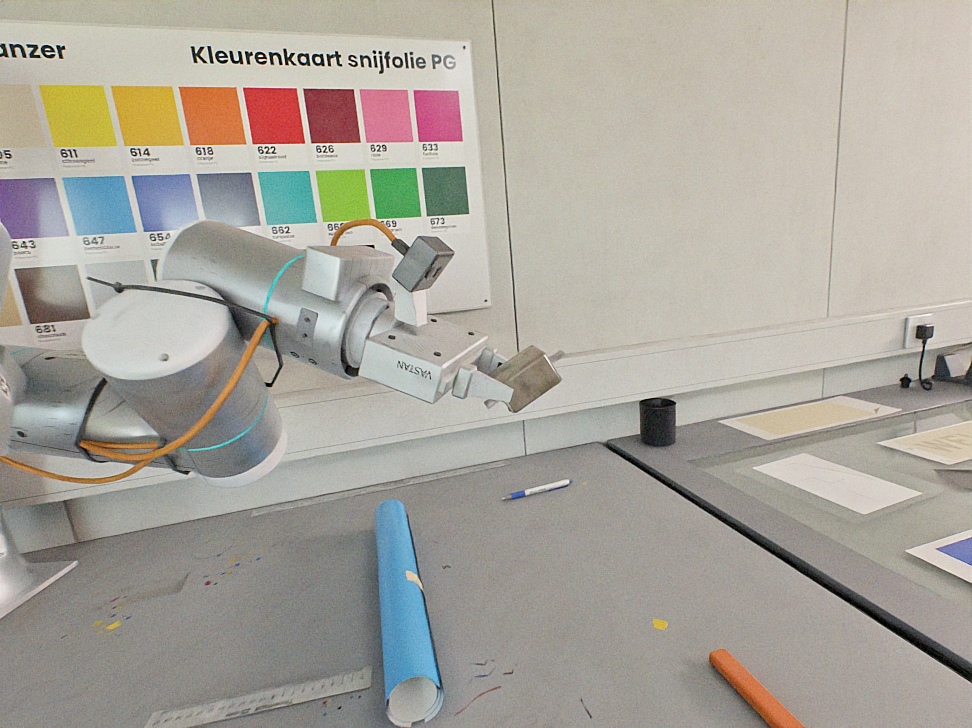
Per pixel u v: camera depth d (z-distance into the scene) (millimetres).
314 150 837
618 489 865
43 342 777
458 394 373
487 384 373
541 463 1010
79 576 737
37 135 729
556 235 997
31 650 585
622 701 448
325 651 542
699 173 1065
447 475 989
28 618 647
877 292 1276
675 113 1023
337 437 889
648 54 983
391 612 525
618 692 458
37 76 717
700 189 1072
